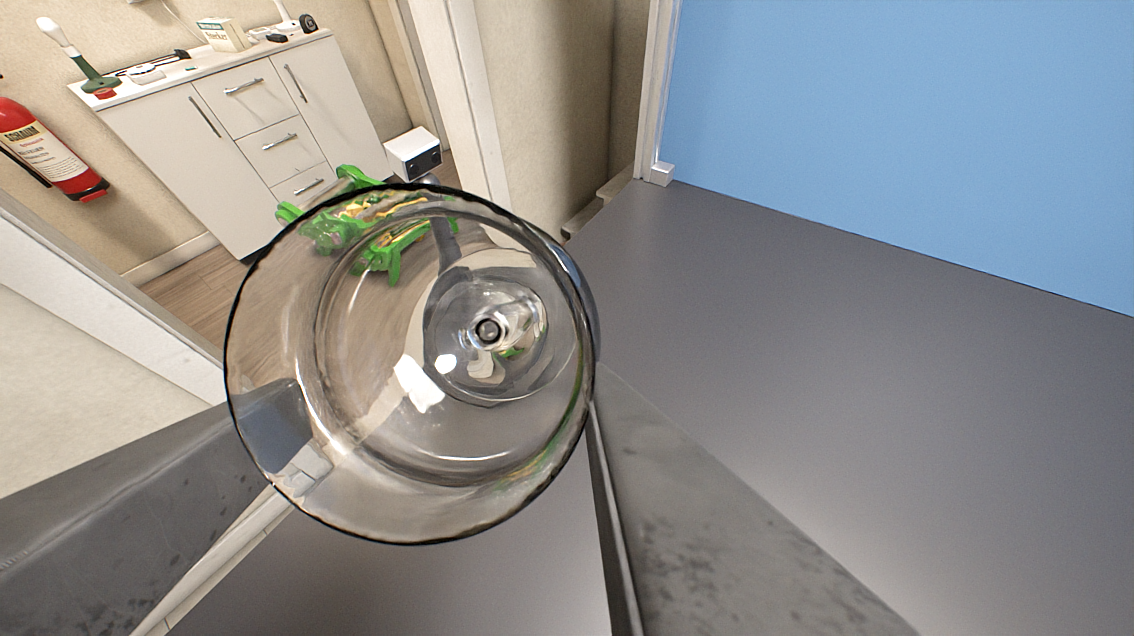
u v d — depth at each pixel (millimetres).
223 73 1651
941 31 493
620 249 725
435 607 399
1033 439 467
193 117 1642
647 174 844
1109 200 504
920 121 560
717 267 680
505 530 440
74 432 781
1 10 1414
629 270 689
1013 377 518
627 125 1704
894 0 499
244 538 1225
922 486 442
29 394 705
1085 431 469
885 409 501
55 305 667
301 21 1810
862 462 462
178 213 2058
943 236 636
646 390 539
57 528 56
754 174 748
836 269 660
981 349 548
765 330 590
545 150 1496
